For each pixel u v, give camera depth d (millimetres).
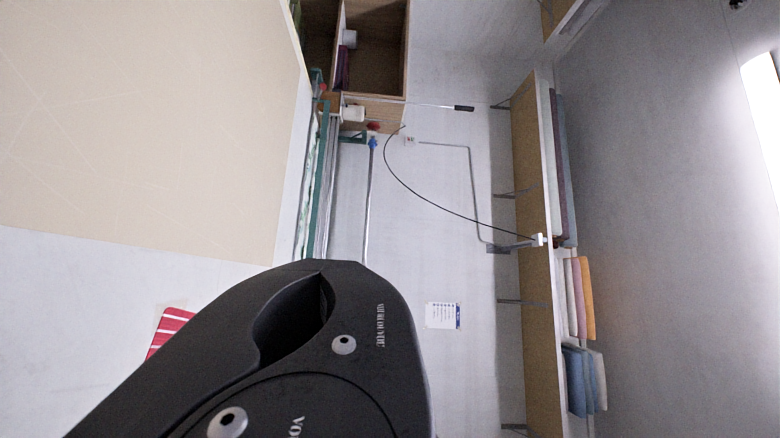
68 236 276
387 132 1793
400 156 1796
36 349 255
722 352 994
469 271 1666
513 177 1829
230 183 581
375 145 1654
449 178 1790
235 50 564
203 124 476
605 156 1562
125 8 318
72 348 287
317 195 1139
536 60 2056
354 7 1704
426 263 1656
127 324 352
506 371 1557
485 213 1757
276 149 837
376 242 1659
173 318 433
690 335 1096
